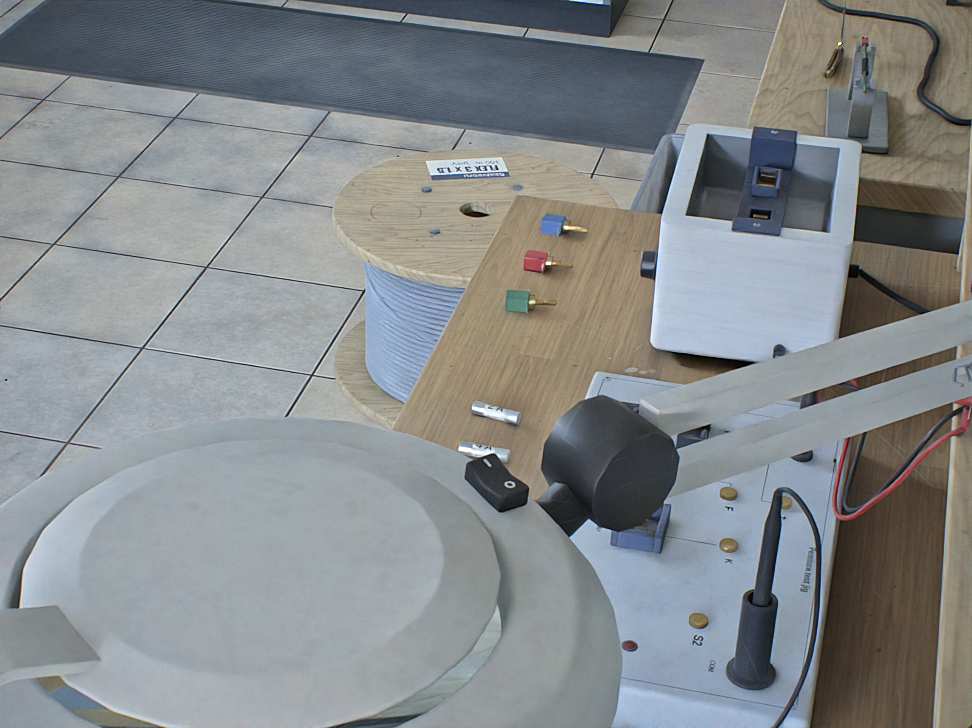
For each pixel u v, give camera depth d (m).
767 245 1.484
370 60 4.306
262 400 3.080
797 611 1.218
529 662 0.453
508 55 4.357
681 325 1.536
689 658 1.175
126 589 0.457
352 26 4.483
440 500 0.497
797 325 1.514
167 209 3.651
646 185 2.830
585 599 0.478
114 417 3.024
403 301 2.954
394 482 0.500
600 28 4.471
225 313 3.317
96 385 3.104
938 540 1.357
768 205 1.581
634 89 4.211
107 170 3.789
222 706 0.427
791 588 1.239
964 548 1.081
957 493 1.127
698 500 1.320
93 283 3.394
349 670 0.436
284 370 3.163
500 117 4.059
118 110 4.040
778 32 2.084
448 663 0.444
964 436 1.180
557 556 0.490
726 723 1.144
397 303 2.966
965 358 0.625
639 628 1.199
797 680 1.161
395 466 0.511
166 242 3.535
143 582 0.459
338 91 4.151
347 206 3.020
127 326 3.269
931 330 0.594
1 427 2.989
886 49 2.051
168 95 4.113
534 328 1.596
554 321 1.607
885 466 1.435
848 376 0.578
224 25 4.464
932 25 2.116
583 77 4.260
